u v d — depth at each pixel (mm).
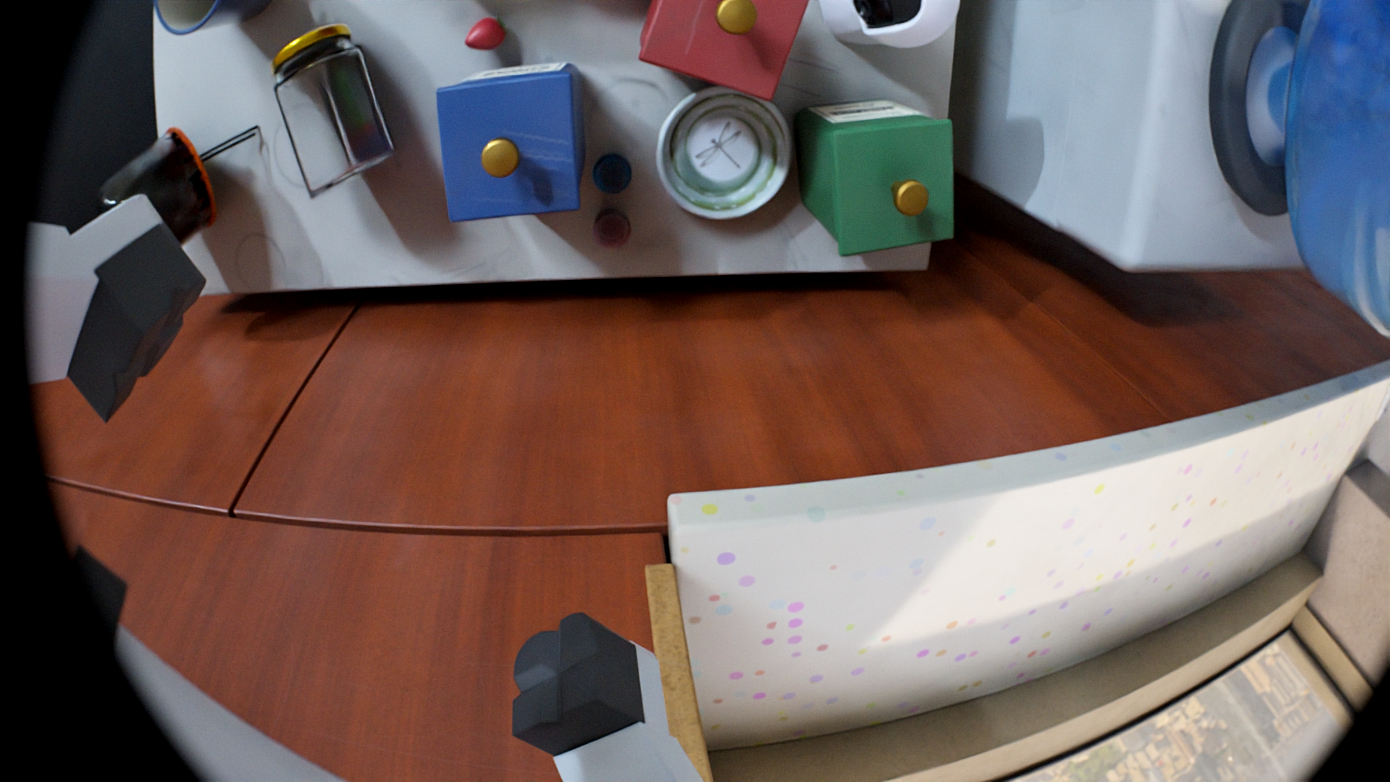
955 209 853
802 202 504
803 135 460
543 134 357
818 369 455
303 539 260
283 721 165
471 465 335
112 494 239
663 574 277
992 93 602
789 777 350
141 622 173
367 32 393
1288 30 377
